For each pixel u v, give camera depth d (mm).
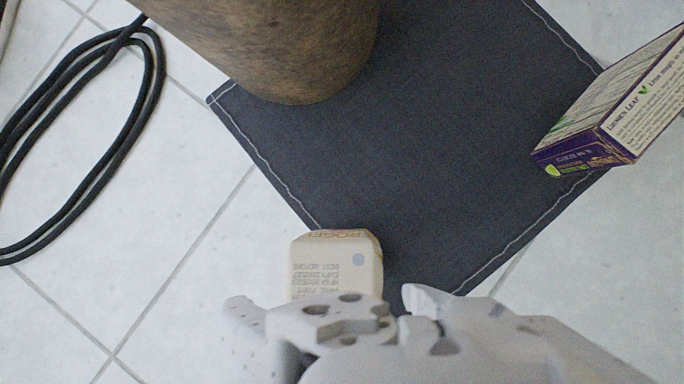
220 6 120
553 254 233
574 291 230
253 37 144
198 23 131
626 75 185
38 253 264
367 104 251
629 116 166
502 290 234
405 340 50
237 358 93
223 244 252
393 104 249
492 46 247
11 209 268
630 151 165
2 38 275
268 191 253
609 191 233
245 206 253
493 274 235
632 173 233
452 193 241
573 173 213
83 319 256
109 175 259
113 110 268
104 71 271
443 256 238
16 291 263
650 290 226
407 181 244
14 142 269
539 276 233
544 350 52
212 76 264
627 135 165
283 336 71
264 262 249
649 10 241
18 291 262
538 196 236
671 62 166
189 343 248
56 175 268
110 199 262
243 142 256
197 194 257
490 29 248
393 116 249
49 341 257
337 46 183
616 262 229
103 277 258
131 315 254
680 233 227
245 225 252
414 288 135
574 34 244
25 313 261
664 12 240
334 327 62
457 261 237
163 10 125
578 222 233
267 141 255
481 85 245
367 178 246
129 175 263
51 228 264
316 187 249
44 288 261
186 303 251
